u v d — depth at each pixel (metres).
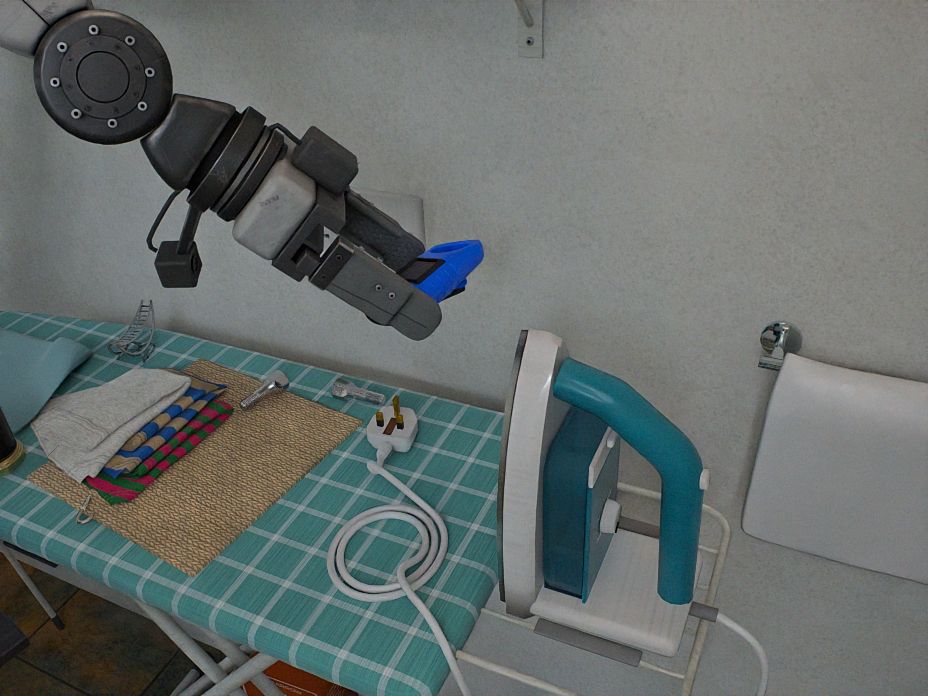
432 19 0.761
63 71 0.414
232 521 0.770
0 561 1.906
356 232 0.570
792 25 0.635
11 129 1.104
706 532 0.956
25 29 0.409
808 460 0.750
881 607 0.904
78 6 0.416
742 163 0.710
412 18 0.769
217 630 0.688
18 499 0.813
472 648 1.296
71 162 1.087
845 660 0.970
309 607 0.687
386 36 0.791
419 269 0.545
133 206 1.080
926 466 0.710
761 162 0.703
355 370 1.064
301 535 0.757
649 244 0.790
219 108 0.450
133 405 0.888
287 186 0.455
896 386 0.697
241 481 0.817
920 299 0.705
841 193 0.687
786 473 0.771
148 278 1.147
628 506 0.987
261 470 0.829
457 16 0.749
